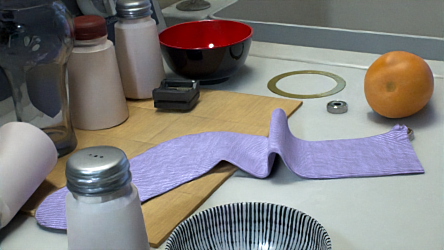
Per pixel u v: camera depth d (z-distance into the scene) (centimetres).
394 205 57.5
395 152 65.3
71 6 90.6
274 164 65.3
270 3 155.9
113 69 73.1
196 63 81.2
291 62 90.5
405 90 69.1
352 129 71.1
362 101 77.5
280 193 60.4
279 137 62.9
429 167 63.0
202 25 90.4
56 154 62.0
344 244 52.9
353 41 120.4
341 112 74.7
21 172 57.8
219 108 77.1
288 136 66.1
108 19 96.1
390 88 69.9
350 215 56.5
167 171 63.8
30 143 59.6
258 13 151.4
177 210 58.1
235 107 77.1
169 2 144.0
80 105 73.1
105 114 73.4
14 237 56.6
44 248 54.9
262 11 152.9
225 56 81.2
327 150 66.6
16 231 57.4
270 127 64.8
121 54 79.0
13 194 56.6
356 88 81.1
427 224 54.7
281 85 83.4
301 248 49.2
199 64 81.2
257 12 151.0
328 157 65.2
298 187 61.1
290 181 62.2
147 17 78.4
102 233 43.4
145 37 78.1
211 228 50.3
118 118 74.4
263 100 78.4
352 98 78.5
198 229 49.7
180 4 140.0
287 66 89.2
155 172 63.7
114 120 74.0
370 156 64.9
